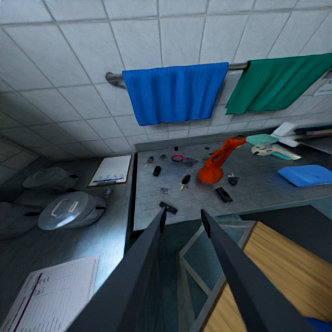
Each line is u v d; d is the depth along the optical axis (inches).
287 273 9.74
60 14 10.02
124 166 24.10
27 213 14.14
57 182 17.68
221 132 28.12
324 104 25.01
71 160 28.78
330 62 14.52
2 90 14.12
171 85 14.09
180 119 18.99
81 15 10.23
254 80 15.24
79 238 13.23
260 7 11.42
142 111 16.61
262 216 40.25
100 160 27.13
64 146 24.13
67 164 26.79
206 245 34.64
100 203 15.27
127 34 11.64
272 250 11.07
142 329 13.38
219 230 3.10
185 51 13.52
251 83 15.58
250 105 19.35
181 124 23.72
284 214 40.22
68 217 11.37
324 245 32.39
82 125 20.28
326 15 12.66
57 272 10.87
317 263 10.10
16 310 9.15
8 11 9.51
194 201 16.08
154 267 24.72
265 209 42.37
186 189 17.95
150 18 11.00
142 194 17.81
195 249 34.04
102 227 14.07
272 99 18.27
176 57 13.89
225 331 7.75
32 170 22.49
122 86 15.77
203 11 11.09
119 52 12.76
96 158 28.05
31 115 17.36
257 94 16.90
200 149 27.77
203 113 18.78
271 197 15.67
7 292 10.04
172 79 13.53
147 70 12.54
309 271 9.74
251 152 25.03
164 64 14.32
